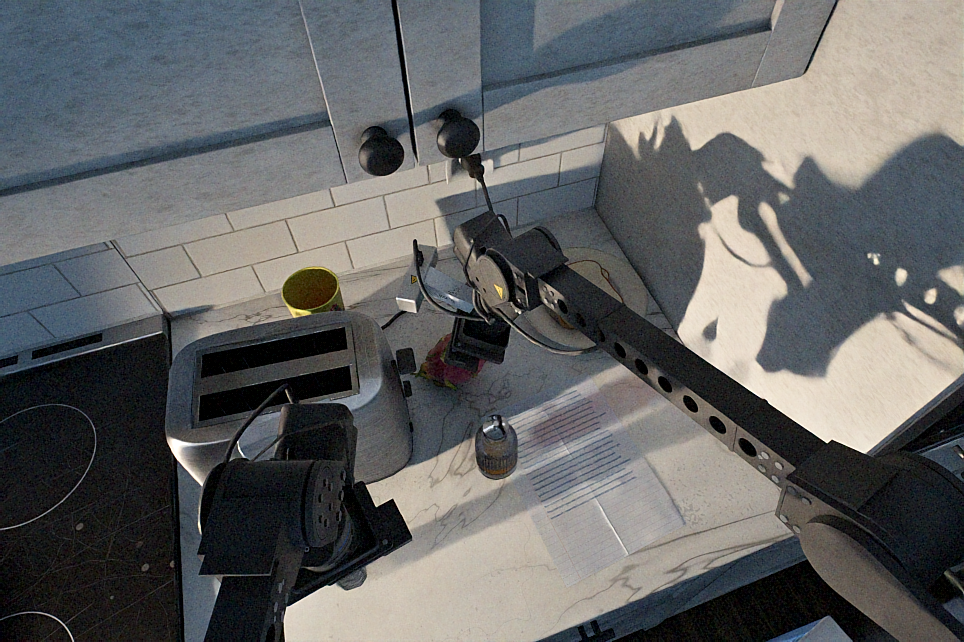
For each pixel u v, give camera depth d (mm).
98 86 372
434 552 754
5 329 879
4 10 326
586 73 479
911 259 514
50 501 790
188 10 356
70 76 362
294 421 488
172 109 398
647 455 828
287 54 396
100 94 376
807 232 621
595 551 753
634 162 929
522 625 704
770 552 1071
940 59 444
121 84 375
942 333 505
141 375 904
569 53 469
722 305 807
